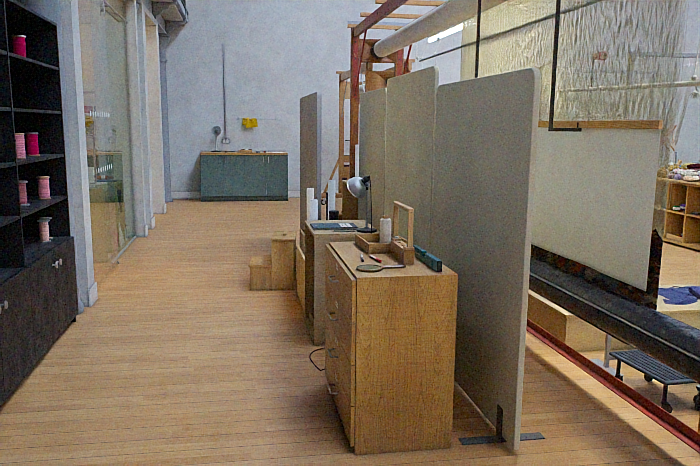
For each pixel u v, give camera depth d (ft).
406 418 9.421
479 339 10.629
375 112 18.218
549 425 10.387
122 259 22.687
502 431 9.764
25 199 13.117
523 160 8.863
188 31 39.376
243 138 40.989
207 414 10.670
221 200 39.832
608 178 11.152
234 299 17.659
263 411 10.800
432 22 19.424
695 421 10.575
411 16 25.363
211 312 16.426
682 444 9.803
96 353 13.440
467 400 11.304
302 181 24.108
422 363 9.314
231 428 10.188
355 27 27.636
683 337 8.827
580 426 10.362
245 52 40.123
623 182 10.724
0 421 10.355
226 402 11.136
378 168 17.976
